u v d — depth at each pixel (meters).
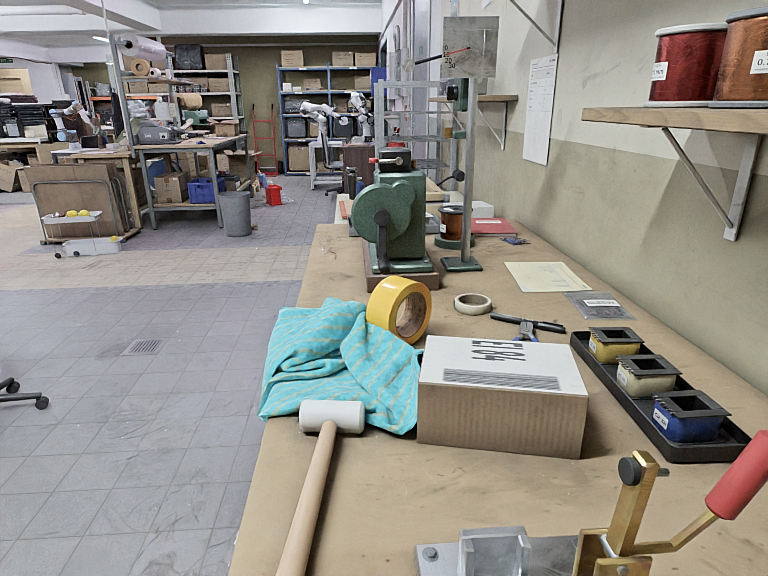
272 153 9.331
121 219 4.864
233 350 2.670
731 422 0.594
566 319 0.935
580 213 1.239
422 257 1.107
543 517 0.493
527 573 0.397
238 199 4.799
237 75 8.783
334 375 0.748
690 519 0.488
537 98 1.483
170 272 3.934
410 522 0.490
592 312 0.947
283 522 0.493
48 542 1.511
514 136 1.714
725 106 0.557
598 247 1.154
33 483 1.749
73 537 1.527
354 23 7.753
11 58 11.052
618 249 1.067
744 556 0.448
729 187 0.748
